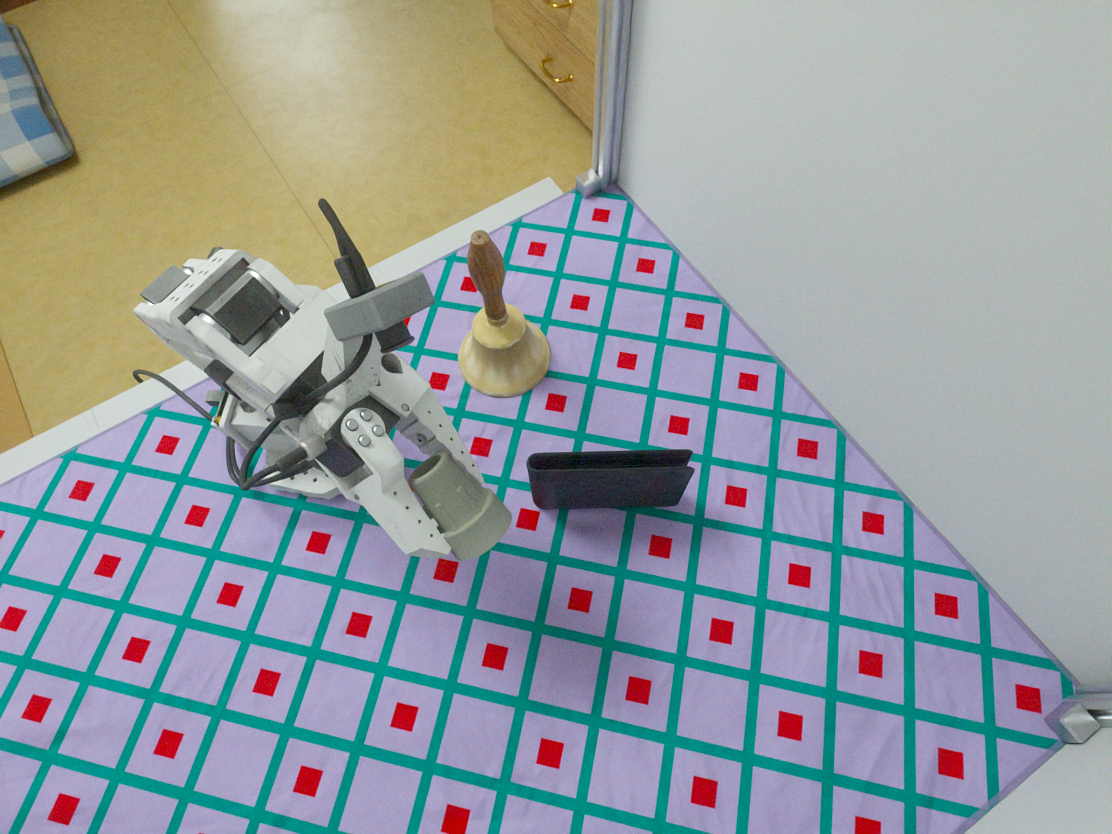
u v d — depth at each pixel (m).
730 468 0.524
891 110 0.348
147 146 1.827
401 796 0.436
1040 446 0.377
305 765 0.445
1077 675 0.447
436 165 1.759
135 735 0.457
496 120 1.821
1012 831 0.384
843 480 0.516
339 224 0.277
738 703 0.452
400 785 0.438
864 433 0.514
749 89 0.430
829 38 0.358
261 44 1.993
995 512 0.435
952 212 0.348
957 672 0.455
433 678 0.466
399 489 0.337
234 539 0.514
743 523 0.505
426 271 0.616
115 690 0.470
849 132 0.379
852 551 0.493
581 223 0.634
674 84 0.495
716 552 0.496
